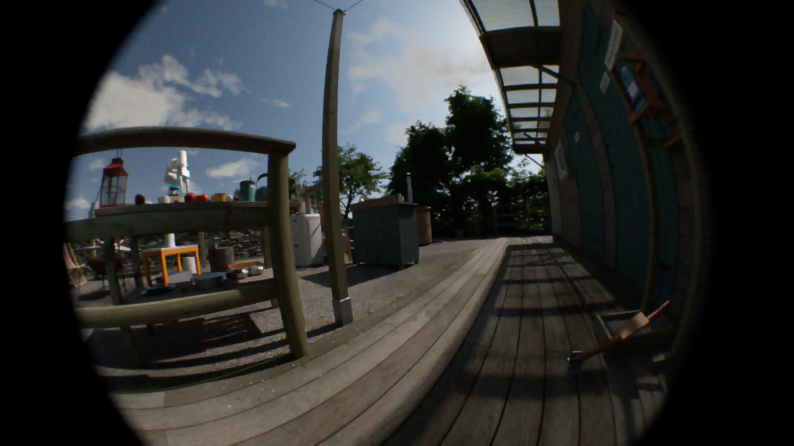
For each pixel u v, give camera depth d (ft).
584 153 4.970
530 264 6.099
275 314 3.815
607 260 3.771
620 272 2.874
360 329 3.253
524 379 1.432
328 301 4.767
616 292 2.203
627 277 2.441
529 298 3.469
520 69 5.773
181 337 1.952
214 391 1.167
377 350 2.567
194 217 1.474
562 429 0.586
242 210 1.972
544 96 7.138
